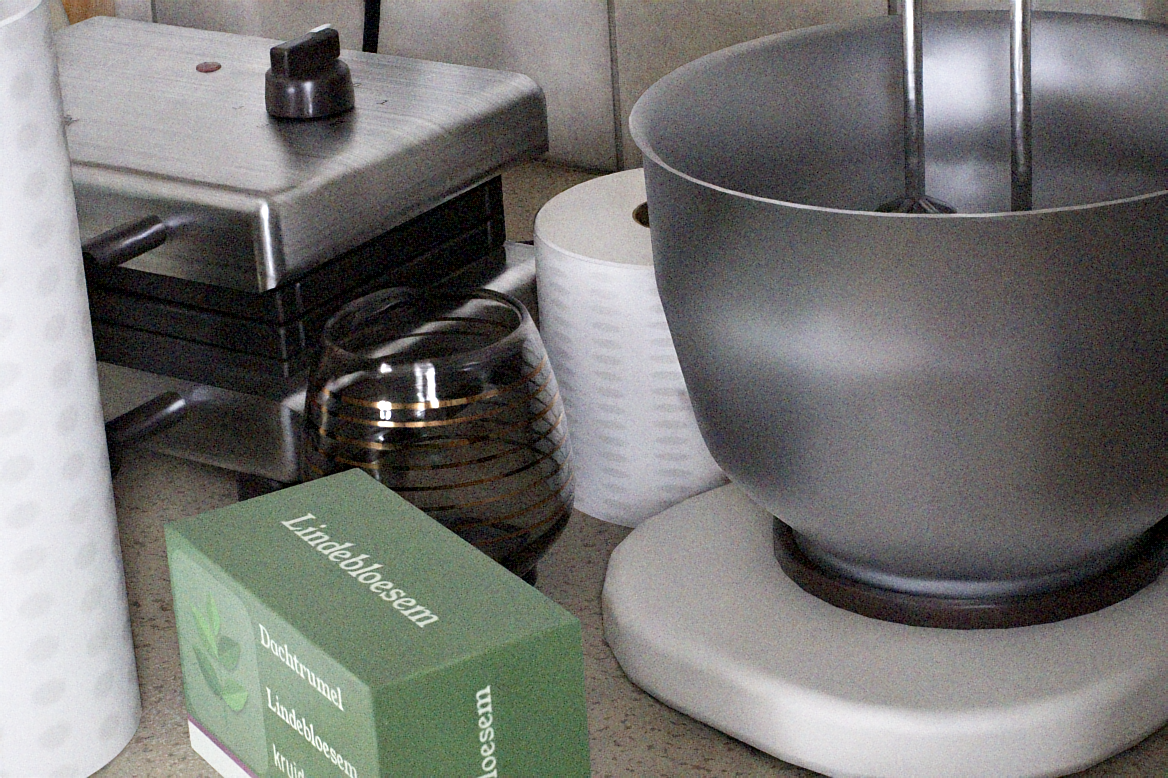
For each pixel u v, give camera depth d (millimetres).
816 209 809
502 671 801
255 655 845
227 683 870
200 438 1045
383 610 822
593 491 1042
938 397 824
